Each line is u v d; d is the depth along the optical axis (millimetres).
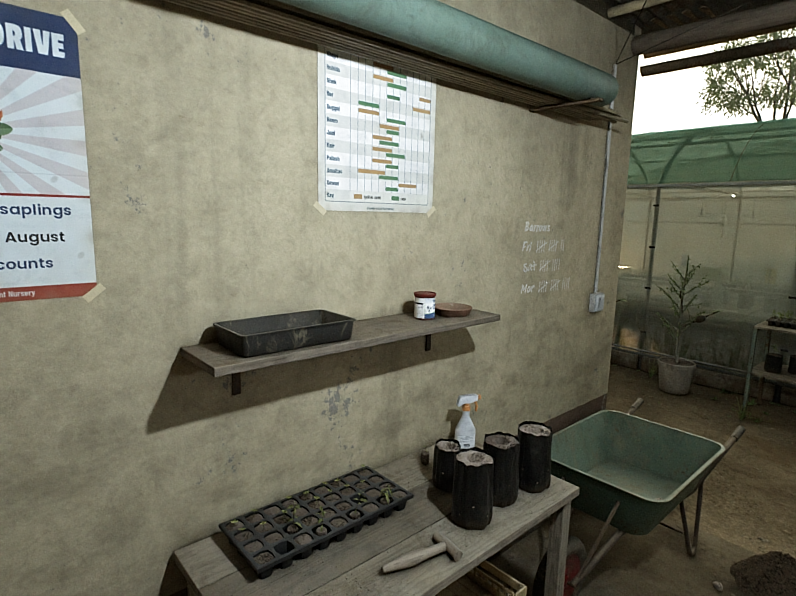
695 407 4601
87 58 1102
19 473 1123
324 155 1533
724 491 3175
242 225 1391
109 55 1129
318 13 1210
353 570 1311
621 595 2272
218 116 1307
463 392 2150
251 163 1384
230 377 1429
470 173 1989
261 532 1385
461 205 1980
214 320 1375
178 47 1221
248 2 1159
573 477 2230
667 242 5362
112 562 1283
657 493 2452
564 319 2635
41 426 1139
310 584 1258
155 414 1304
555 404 2694
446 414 2094
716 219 5004
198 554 1359
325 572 1301
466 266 2050
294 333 1308
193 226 1303
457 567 1331
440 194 1893
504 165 2125
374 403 1814
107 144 1150
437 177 1870
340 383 1697
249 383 1471
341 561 1344
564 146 2411
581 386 2866
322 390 1651
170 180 1250
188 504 1397
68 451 1182
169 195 1254
